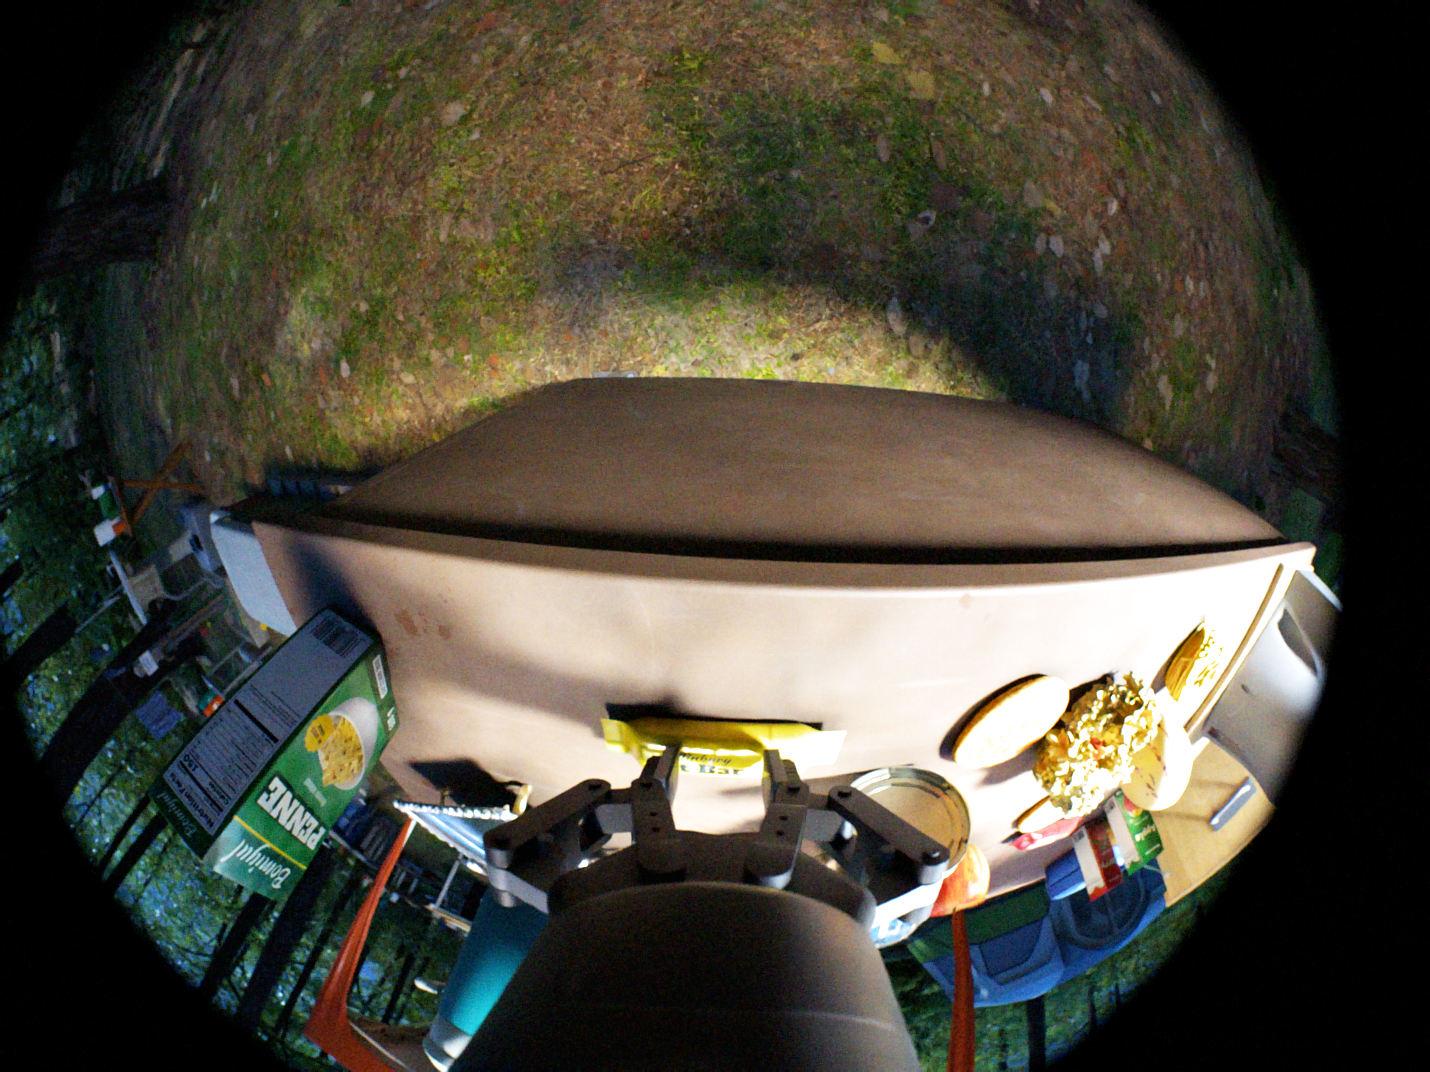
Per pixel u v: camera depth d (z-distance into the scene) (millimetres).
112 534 925
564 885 74
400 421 1143
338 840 2122
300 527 207
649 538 233
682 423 470
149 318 1201
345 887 6570
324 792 163
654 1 575
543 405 595
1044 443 427
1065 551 190
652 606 173
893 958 3807
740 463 344
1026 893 2598
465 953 256
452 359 1041
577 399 626
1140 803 110
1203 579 114
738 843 95
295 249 952
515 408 586
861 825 97
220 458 1437
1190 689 116
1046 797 210
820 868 78
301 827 135
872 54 561
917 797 178
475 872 2371
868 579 162
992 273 733
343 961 705
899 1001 3954
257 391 1212
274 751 125
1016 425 517
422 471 345
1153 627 135
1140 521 211
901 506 262
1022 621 149
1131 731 117
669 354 959
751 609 166
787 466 336
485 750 254
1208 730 136
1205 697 146
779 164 742
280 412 1226
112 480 868
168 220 905
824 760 187
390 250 933
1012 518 236
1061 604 142
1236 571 102
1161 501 243
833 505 266
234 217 907
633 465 343
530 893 77
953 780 202
